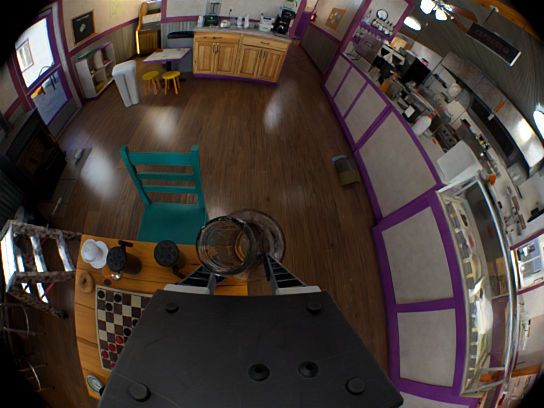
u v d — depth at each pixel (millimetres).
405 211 1419
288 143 2095
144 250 558
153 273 534
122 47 1827
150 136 1625
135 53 2371
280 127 2200
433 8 628
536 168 874
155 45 2333
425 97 3407
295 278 115
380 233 1712
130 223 1204
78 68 998
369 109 2016
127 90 1533
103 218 1126
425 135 1529
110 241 519
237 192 1618
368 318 1386
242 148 1870
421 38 2655
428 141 1502
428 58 3156
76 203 1056
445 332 797
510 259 524
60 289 681
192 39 1855
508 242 569
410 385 837
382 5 1442
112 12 913
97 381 215
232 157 1780
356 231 1788
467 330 622
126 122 1616
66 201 1002
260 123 2138
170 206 943
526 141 885
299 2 1630
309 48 4189
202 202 950
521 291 1079
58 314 516
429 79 3415
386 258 1593
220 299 71
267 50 2053
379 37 1878
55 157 894
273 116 2277
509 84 716
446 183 1192
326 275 1488
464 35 882
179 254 497
